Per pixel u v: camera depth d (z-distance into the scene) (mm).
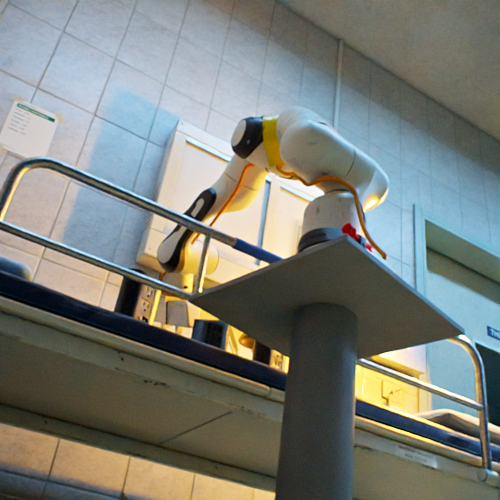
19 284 1033
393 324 1020
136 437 1567
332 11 3003
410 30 3040
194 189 2112
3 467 1508
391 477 1600
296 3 2990
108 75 2223
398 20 3001
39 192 1877
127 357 1078
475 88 3292
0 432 1538
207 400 1132
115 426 1503
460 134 3386
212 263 1680
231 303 1026
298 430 881
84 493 1582
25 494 1509
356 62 3134
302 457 855
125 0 2432
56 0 2241
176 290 1131
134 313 1194
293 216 2313
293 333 994
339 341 952
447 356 2796
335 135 1161
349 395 921
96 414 1435
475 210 3139
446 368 2759
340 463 856
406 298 942
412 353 2338
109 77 2220
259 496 1836
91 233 1912
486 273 3183
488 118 3458
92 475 1610
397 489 1703
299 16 3036
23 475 1525
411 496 1755
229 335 1440
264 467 1671
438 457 1367
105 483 1619
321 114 2794
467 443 1436
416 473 1538
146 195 2085
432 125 3268
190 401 1273
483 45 3061
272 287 964
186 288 1723
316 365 927
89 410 1415
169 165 2083
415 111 3237
